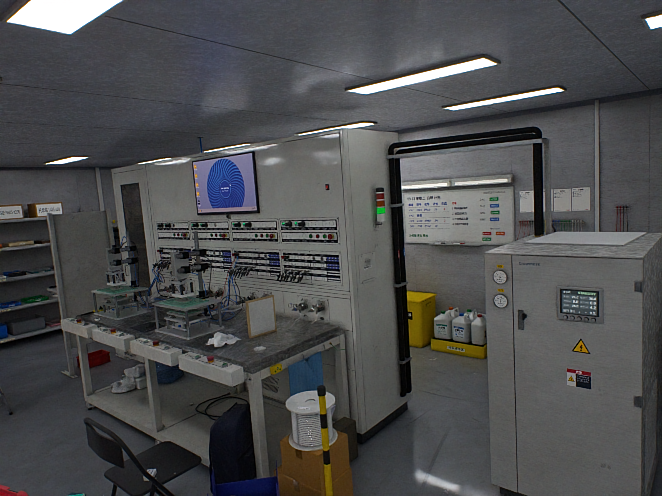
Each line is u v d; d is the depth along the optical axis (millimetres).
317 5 1654
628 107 4038
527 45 2339
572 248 2411
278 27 1844
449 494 2731
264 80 2675
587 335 2222
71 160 6150
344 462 2580
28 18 1554
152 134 4456
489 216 4930
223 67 2352
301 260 3421
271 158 3479
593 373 2228
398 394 3630
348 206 3094
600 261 2145
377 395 3407
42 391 4727
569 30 2143
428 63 2553
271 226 3575
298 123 4406
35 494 3011
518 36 2180
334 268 3227
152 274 4812
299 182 3332
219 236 4005
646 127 3977
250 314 3086
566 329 2278
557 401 2352
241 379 2585
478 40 2199
